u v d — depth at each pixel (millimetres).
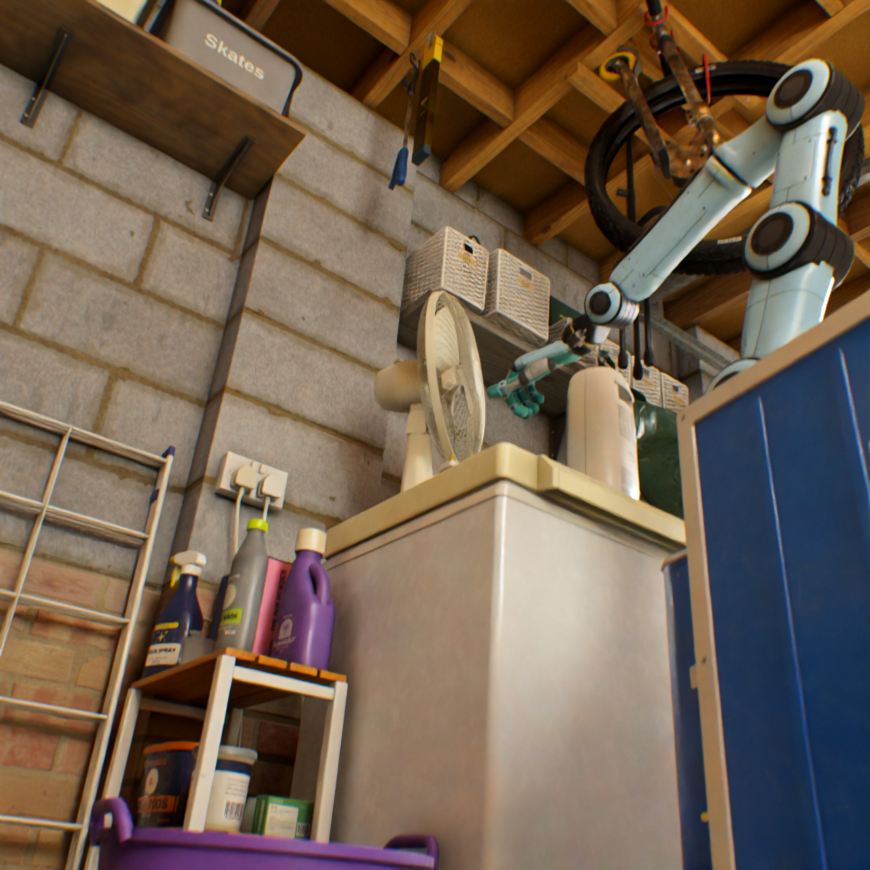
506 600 1149
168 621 1514
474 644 1144
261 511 1827
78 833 1414
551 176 2947
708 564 740
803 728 601
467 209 2861
